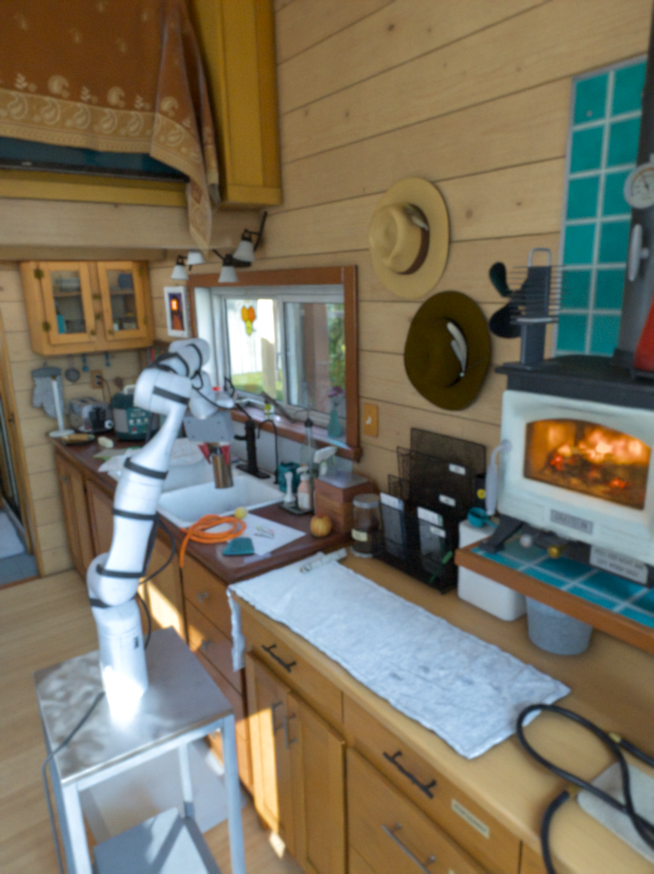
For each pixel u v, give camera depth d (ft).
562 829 3.161
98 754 3.866
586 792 3.367
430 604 5.377
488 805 3.365
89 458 9.784
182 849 5.079
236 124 6.920
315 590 5.641
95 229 6.714
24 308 11.012
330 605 5.372
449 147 5.289
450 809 3.705
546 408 3.544
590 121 4.157
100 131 6.287
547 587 3.654
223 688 6.652
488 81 4.866
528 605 4.745
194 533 6.634
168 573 7.536
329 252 6.907
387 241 5.655
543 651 4.662
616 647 4.687
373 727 4.234
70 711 4.266
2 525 14.706
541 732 3.837
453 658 4.581
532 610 4.687
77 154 6.209
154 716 4.194
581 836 3.119
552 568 3.892
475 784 3.456
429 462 5.844
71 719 4.186
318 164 6.768
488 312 5.270
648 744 3.715
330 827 5.086
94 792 6.907
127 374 12.410
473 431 5.646
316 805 5.224
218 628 6.495
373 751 4.290
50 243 6.467
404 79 5.559
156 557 7.810
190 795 5.714
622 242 4.129
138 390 4.020
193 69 6.802
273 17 6.915
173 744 4.053
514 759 3.628
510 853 3.348
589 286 4.372
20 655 9.586
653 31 3.247
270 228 7.772
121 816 6.584
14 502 14.488
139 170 6.605
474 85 4.977
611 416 3.232
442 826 3.903
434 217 5.520
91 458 9.781
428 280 5.728
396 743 4.043
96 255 9.843
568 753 3.662
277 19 6.895
